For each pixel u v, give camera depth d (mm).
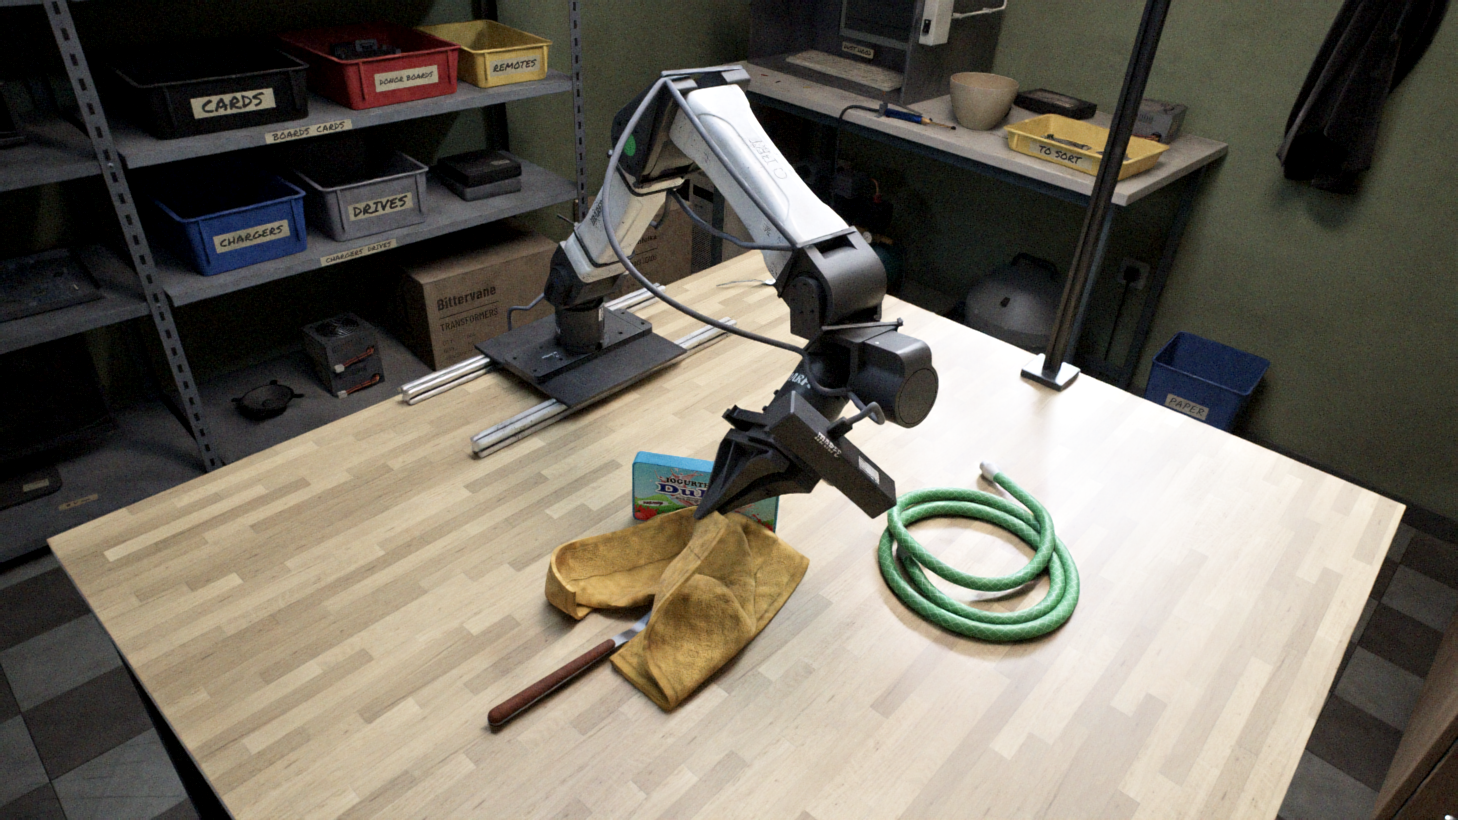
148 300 1974
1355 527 987
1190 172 2476
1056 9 2637
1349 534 976
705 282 1408
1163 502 1005
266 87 2000
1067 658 807
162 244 2226
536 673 761
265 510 912
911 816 670
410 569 854
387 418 1057
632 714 732
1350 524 991
